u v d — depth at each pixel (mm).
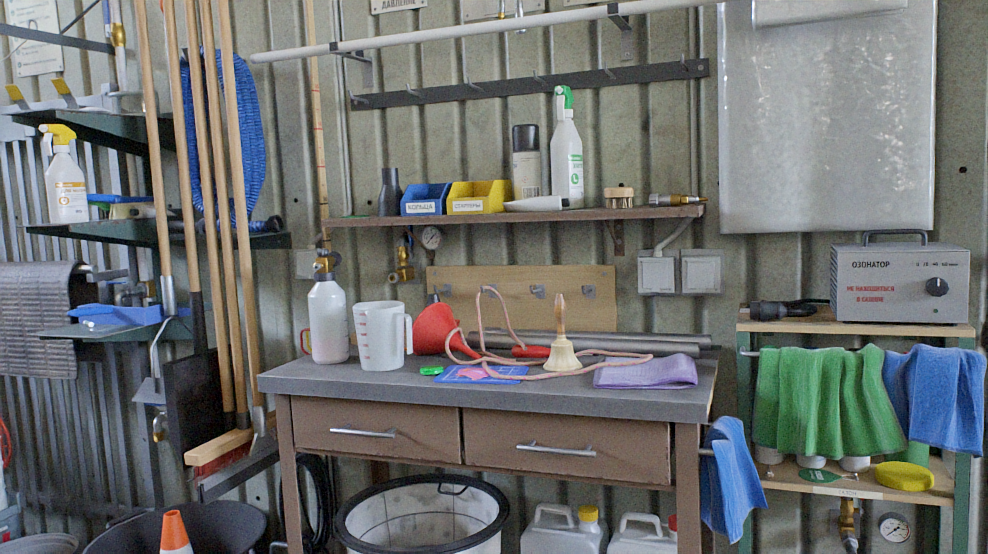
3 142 2307
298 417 1580
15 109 2264
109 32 2086
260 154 1990
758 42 1447
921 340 1513
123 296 2117
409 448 1488
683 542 1312
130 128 1939
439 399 1423
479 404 1393
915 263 1286
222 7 1725
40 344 2116
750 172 1479
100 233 1850
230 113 1754
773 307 1389
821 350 1301
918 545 1567
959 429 1190
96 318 1941
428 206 1663
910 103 1355
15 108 2264
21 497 2500
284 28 1960
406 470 2016
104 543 2026
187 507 2209
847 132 1414
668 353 1549
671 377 1324
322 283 1645
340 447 1550
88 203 1950
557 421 1362
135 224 1953
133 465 2400
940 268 1273
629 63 1644
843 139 1420
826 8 1304
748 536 1447
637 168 1669
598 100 1690
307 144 1989
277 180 2043
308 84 1969
